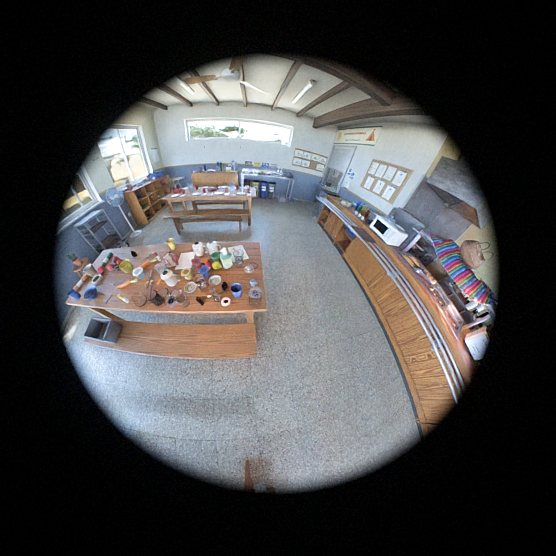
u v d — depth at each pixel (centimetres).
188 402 77.4
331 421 81.6
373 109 92.9
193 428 63.0
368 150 196.2
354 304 183.0
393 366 120.8
